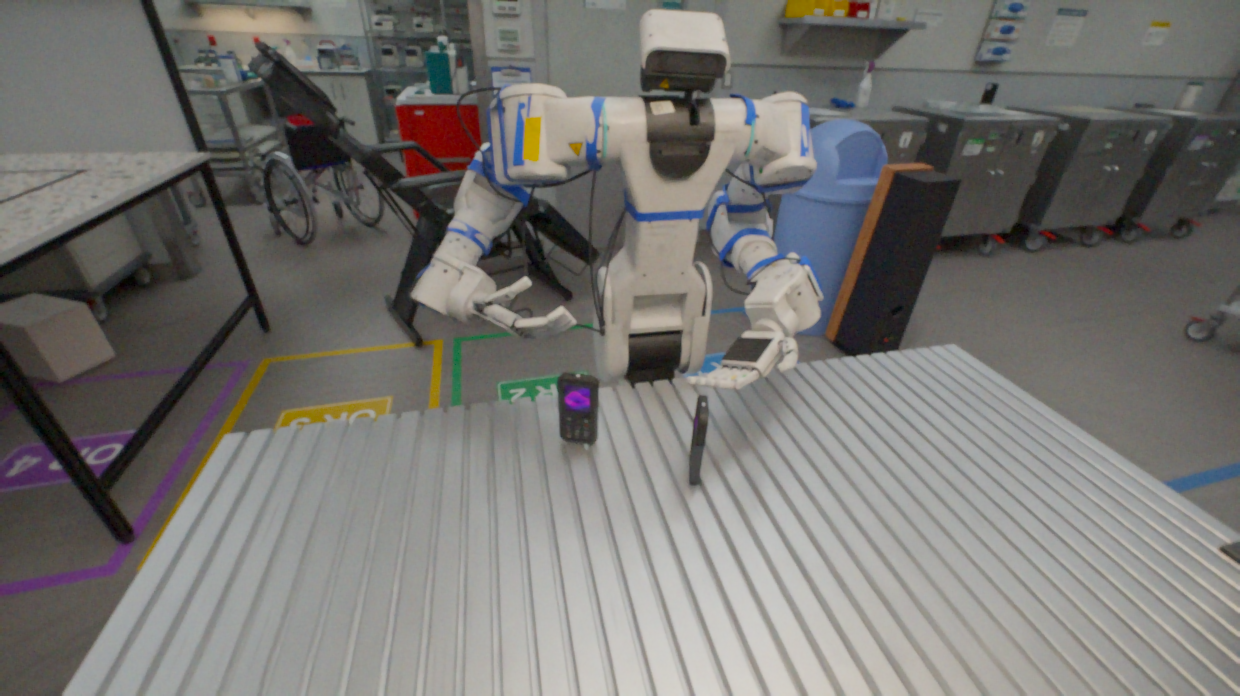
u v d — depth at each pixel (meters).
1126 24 3.934
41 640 1.258
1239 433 2.127
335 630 0.541
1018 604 0.595
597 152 0.771
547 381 2.261
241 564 0.615
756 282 0.906
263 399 2.083
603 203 3.492
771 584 0.605
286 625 0.555
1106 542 0.675
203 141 2.092
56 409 1.985
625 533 0.659
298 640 0.531
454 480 0.726
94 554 1.462
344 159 3.541
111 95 1.952
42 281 2.381
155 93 1.983
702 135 0.783
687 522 0.678
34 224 1.334
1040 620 0.579
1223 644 0.563
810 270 0.870
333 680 0.500
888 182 2.148
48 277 2.380
